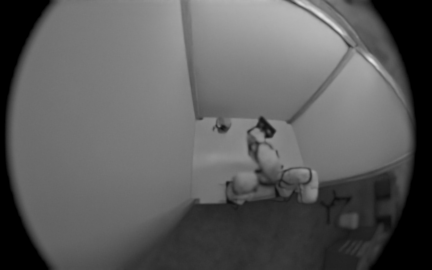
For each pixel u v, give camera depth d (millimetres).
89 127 74
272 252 961
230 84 726
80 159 62
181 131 513
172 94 357
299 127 953
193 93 771
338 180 429
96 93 79
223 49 499
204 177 822
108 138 104
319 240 888
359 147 306
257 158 382
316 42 330
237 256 982
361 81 240
